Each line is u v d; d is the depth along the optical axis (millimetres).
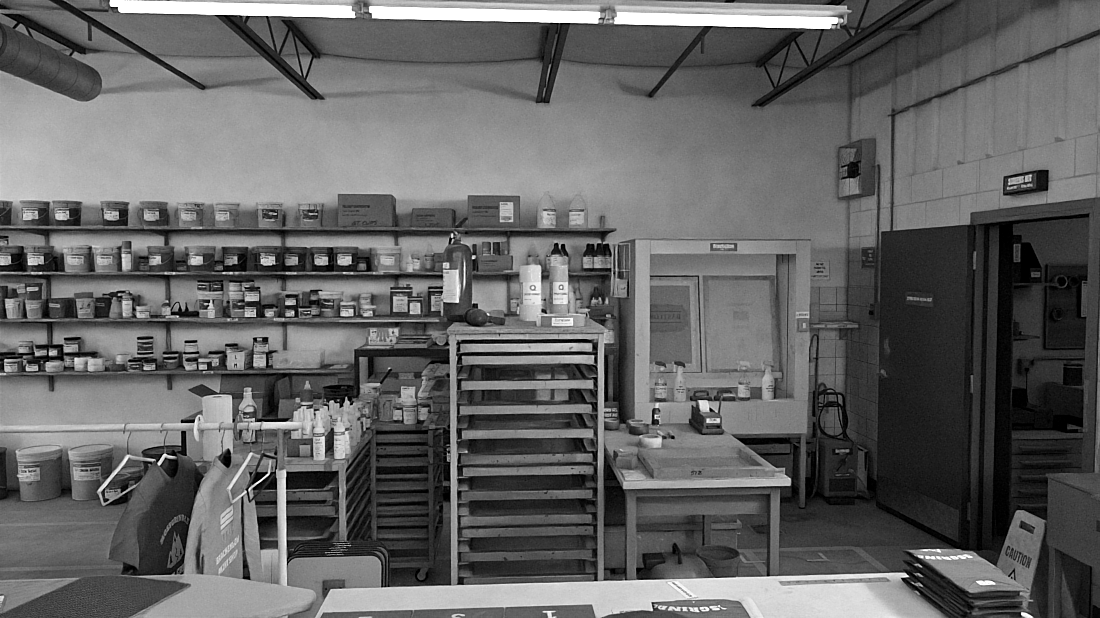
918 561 2116
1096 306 3852
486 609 1980
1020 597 1897
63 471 6278
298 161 6305
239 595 2126
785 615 1958
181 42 5788
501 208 6096
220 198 6274
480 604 2022
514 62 6395
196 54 6150
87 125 6177
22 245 6181
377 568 3324
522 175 6439
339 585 3297
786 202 6608
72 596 2111
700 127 6528
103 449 6031
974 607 1884
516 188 6440
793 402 5728
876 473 6157
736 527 4483
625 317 6064
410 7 3931
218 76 6232
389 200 6009
